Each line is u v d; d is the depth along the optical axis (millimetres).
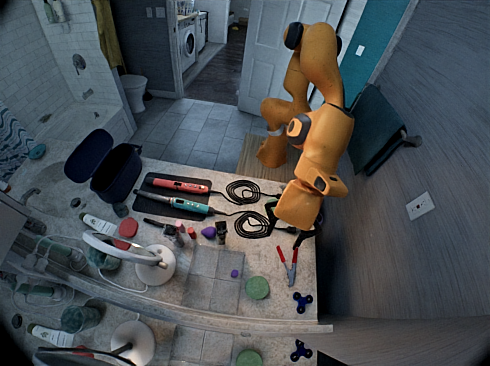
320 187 338
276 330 380
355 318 629
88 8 904
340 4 1272
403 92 685
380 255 675
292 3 1392
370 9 1393
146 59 2051
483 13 287
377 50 1703
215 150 2002
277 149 924
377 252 698
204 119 2312
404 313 461
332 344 269
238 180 770
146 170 725
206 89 2807
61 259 431
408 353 165
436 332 226
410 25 618
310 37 441
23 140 696
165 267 323
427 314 380
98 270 448
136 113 2195
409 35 631
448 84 455
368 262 735
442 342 168
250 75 2104
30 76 1003
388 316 521
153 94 2473
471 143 374
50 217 502
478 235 313
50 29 970
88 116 1680
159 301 445
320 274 1145
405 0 1231
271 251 609
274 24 1589
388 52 772
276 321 449
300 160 392
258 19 1590
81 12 917
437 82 502
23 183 540
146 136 1966
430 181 512
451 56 433
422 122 574
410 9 594
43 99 1201
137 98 2038
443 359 116
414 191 577
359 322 513
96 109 1626
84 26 1007
